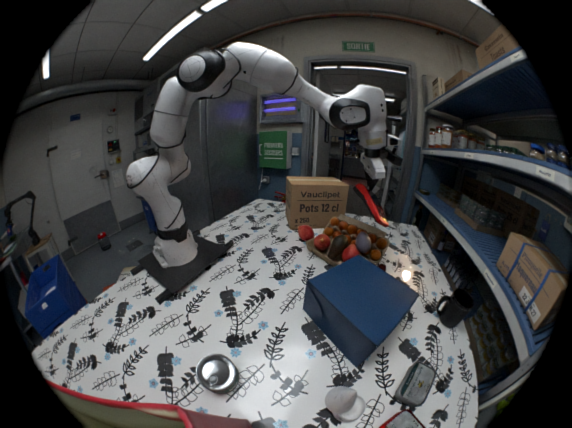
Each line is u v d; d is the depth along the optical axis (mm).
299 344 334
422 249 684
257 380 247
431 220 1114
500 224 407
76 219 1282
